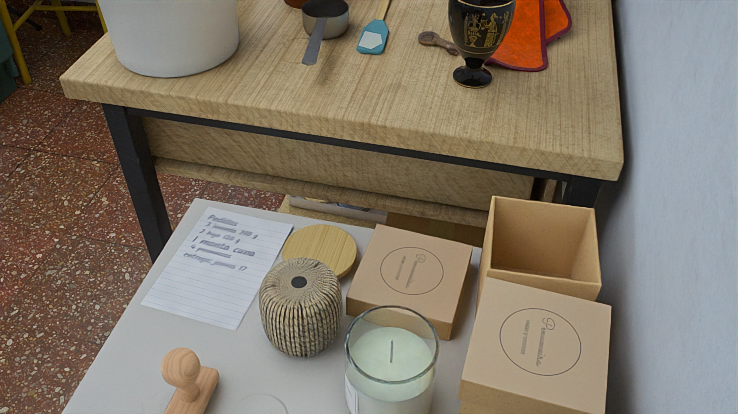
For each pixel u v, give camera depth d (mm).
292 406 574
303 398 580
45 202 1895
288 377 595
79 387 585
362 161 792
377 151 729
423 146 679
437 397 581
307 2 806
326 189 838
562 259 666
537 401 470
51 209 1874
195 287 669
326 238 701
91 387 585
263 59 763
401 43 792
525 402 476
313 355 612
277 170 835
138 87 720
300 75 739
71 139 2111
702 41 494
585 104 702
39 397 1438
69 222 1836
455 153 675
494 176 760
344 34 807
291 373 598
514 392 473
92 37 2589
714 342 376
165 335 627
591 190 691
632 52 760
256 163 836
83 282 1679
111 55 769
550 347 501
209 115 719
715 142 431
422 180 790
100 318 1597
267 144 810
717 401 357
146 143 837
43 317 1597
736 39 421
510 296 537
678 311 449
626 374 554
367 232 729
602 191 808
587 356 495
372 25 813
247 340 624
